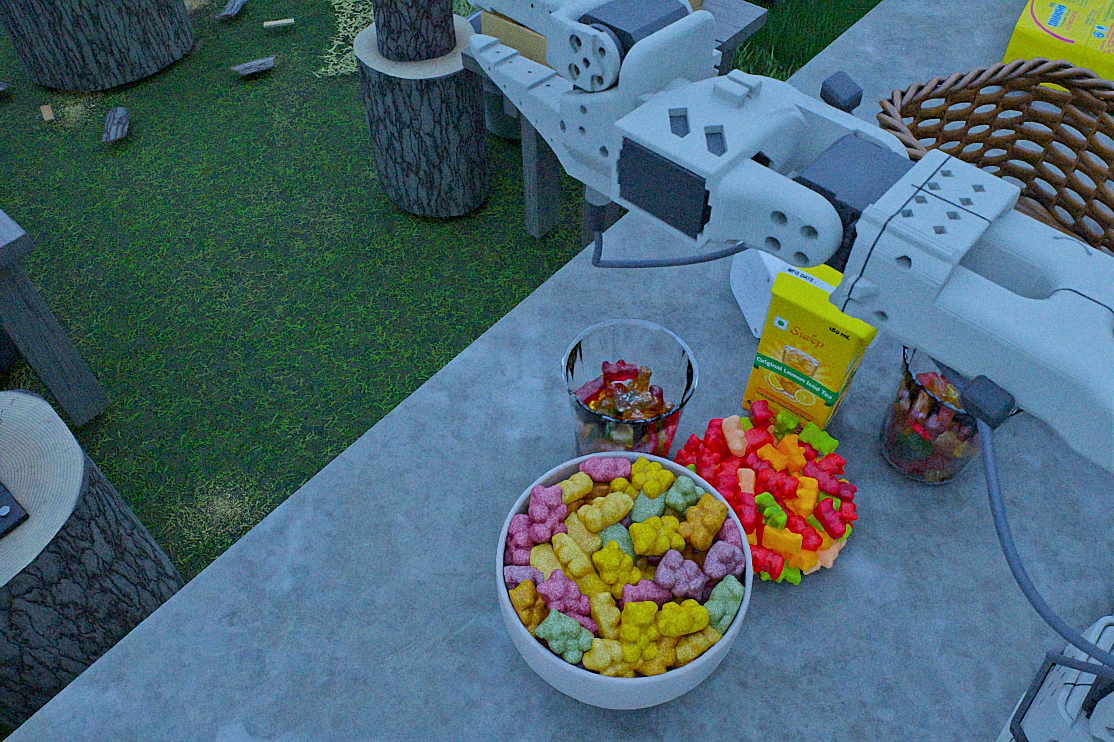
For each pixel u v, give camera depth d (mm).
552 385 548
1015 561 224
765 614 448
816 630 442
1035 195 656
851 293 238
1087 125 600
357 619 448
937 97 595
